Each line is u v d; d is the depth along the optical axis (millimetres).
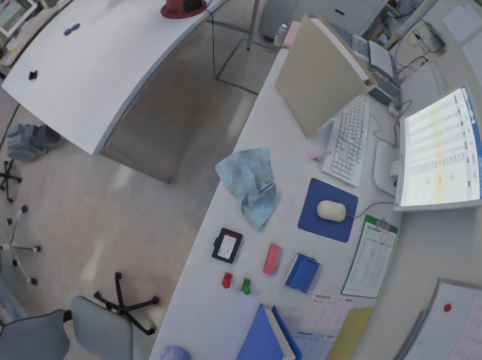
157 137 1267
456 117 271
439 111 344
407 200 423
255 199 500
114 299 999
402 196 450
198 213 1197
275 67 633
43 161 1116
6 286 718
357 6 833
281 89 585
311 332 459
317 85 416
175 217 1176
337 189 559
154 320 1006
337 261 516
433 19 410
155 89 1341
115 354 549
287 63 480
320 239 525
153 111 1303
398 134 648
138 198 1172
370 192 574
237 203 523
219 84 1400
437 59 463
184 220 1179
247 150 551
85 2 553
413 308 334
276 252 473
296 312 472
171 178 1223
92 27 503
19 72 428
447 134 307
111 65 468
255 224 491
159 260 1107
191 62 1423
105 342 558
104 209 1126
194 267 476
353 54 306
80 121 423
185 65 1412
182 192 1213
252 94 1409
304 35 357
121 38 495
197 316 445
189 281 466
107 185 1162
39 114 409
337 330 465
